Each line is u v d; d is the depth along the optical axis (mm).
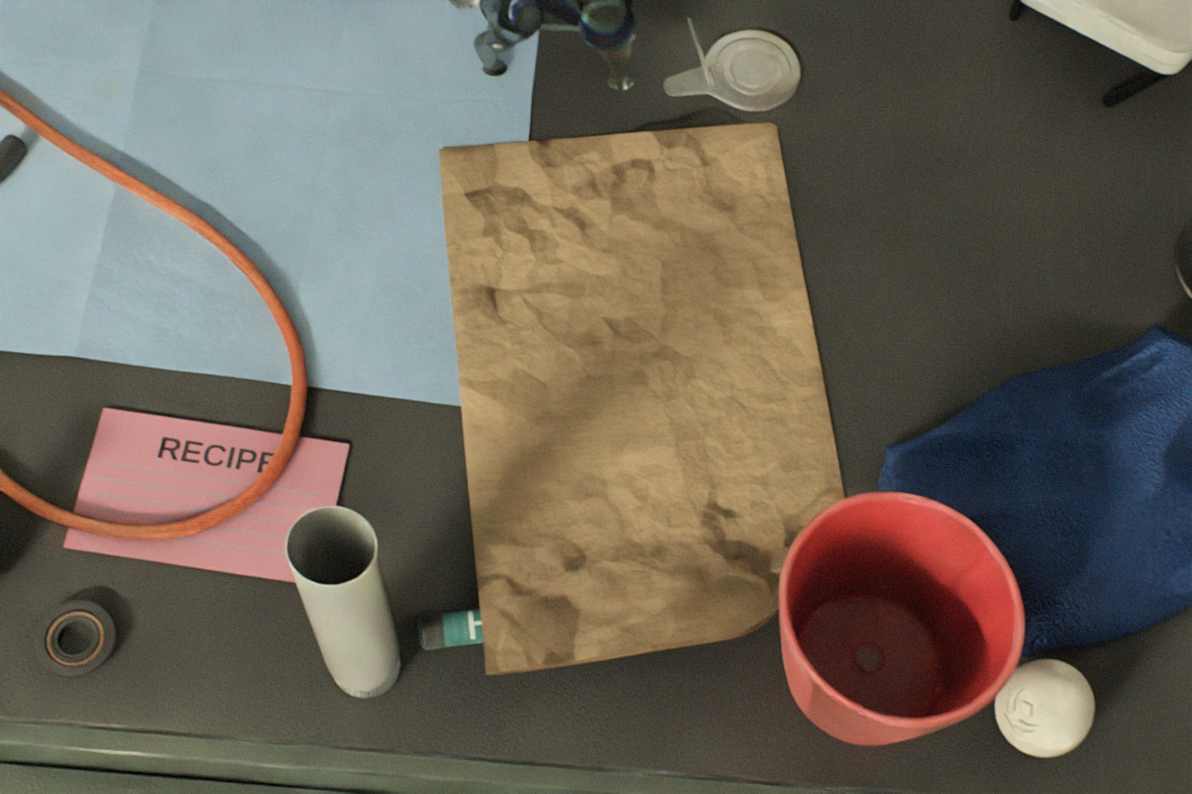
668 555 877
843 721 787
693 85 1001
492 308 940
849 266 959
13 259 946
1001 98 1007
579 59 1010
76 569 876
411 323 937
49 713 846
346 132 984
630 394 923
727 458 909
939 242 967
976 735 854
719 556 880
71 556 879
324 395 919
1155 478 864
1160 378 902
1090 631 859
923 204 976
